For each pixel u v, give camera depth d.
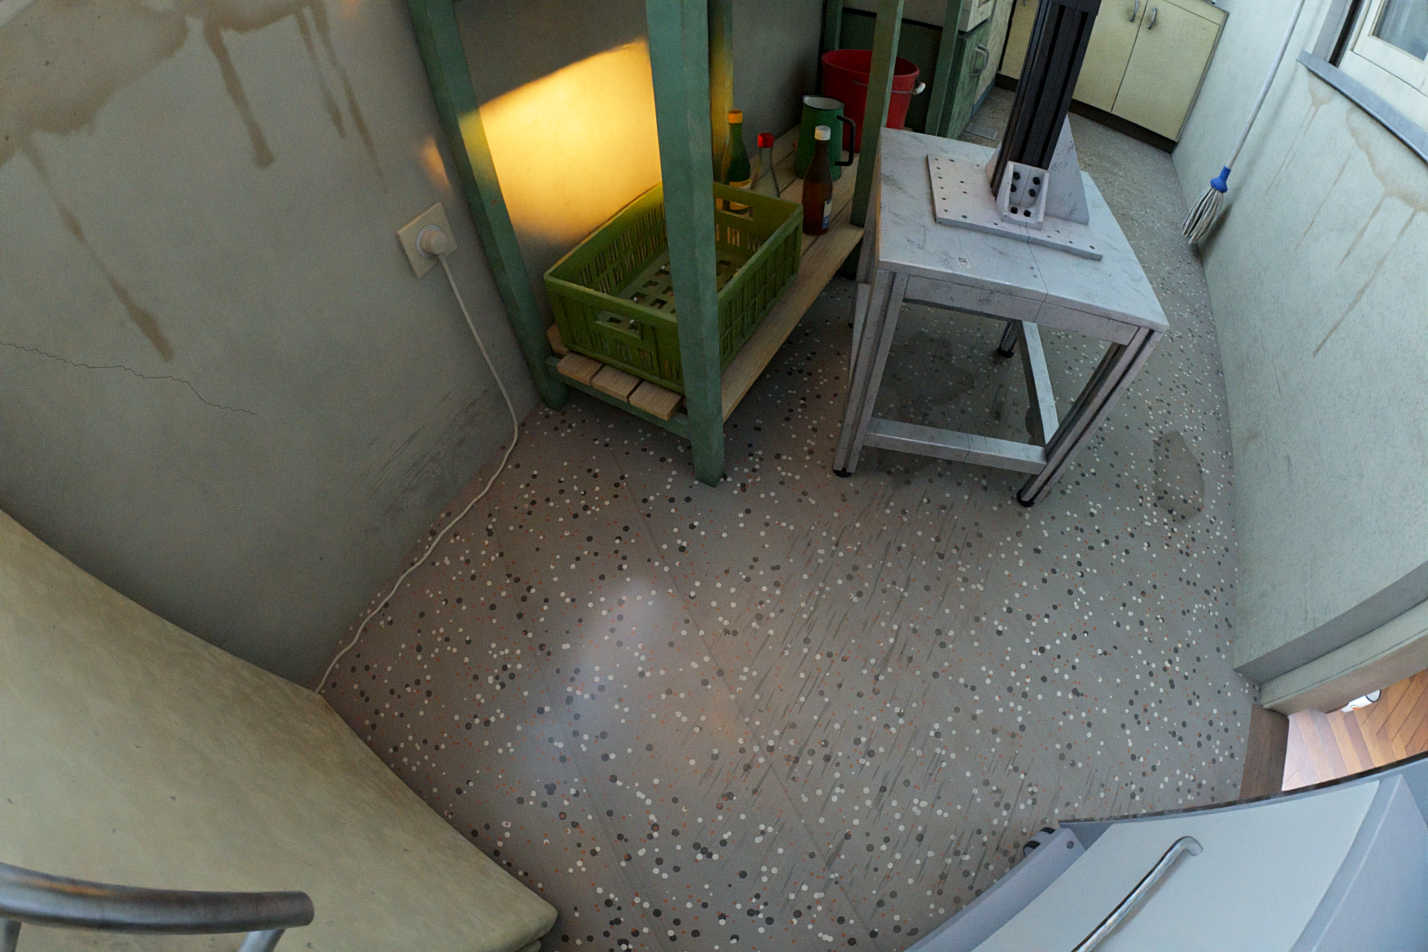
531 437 1.071
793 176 1.367
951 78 1.428
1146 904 0.294
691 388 0.802
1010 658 0.816
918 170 0.774
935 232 0.668
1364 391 0.605
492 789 0.700
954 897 0.612
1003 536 0.943
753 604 0.880
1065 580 0.890
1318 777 0.613
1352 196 0.675
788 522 0.964
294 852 0.295
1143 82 1.954
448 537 0.942
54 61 0.159
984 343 1.229
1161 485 1.001
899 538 0.945
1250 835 0.264
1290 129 0.959
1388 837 0.143
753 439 1.066
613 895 0.623
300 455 0.643
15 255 0.207
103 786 0.164
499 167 0.759
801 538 0.947
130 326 0.360
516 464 1.034
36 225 0.219
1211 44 1.603
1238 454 1.023
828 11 1.388
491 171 0.691
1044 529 0.949
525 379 1.052
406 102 0.561
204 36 0.293
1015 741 0.739
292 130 0.445
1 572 0.182
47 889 0.054
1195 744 0.698
